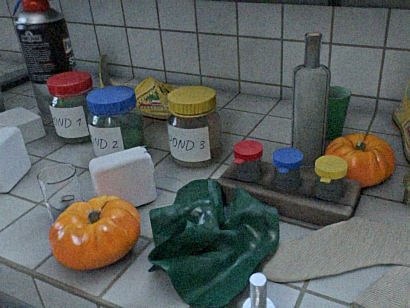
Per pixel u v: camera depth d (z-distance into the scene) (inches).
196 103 24.50
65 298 18.84
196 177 25.60
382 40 30.03
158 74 40.42
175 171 26.30
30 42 31.39
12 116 30.89
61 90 28.21
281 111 33.53
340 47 31.57
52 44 31.85
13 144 25.22
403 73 30.44
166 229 19.05
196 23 36.03
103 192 21.64
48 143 30.35
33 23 30.76
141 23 38.55
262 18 33.22
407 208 22.14
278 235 19.55
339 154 23.45
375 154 23.01
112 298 17.70
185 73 38.97
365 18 29.85
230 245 19.34
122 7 38.65
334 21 30.89
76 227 18.35
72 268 18.34
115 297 17.74
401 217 21.52
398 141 28.47
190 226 17.18
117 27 39.98
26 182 25.90
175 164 27.04
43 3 31.32
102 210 19.81
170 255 17.78
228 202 23.25
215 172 26.01
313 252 19.32
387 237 20.04
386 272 17.44
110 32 40.63
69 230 18.22
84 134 29.73
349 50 31.38
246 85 36.68
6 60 49.27
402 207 22.23
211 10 34.84
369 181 22.77
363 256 19.01
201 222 18.98
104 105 25.07
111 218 18.95
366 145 24.33
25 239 21.23
